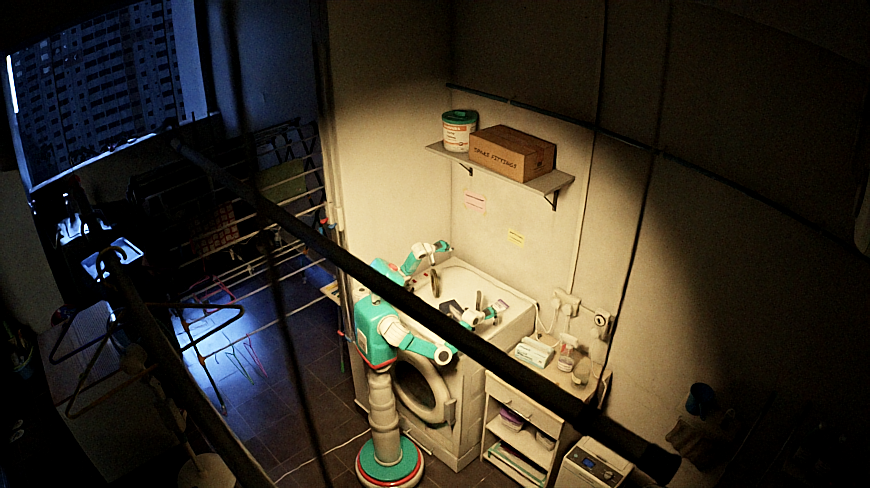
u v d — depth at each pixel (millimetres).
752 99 1497
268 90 3990
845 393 1537
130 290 620
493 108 2425
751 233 1712
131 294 613
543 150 2171
